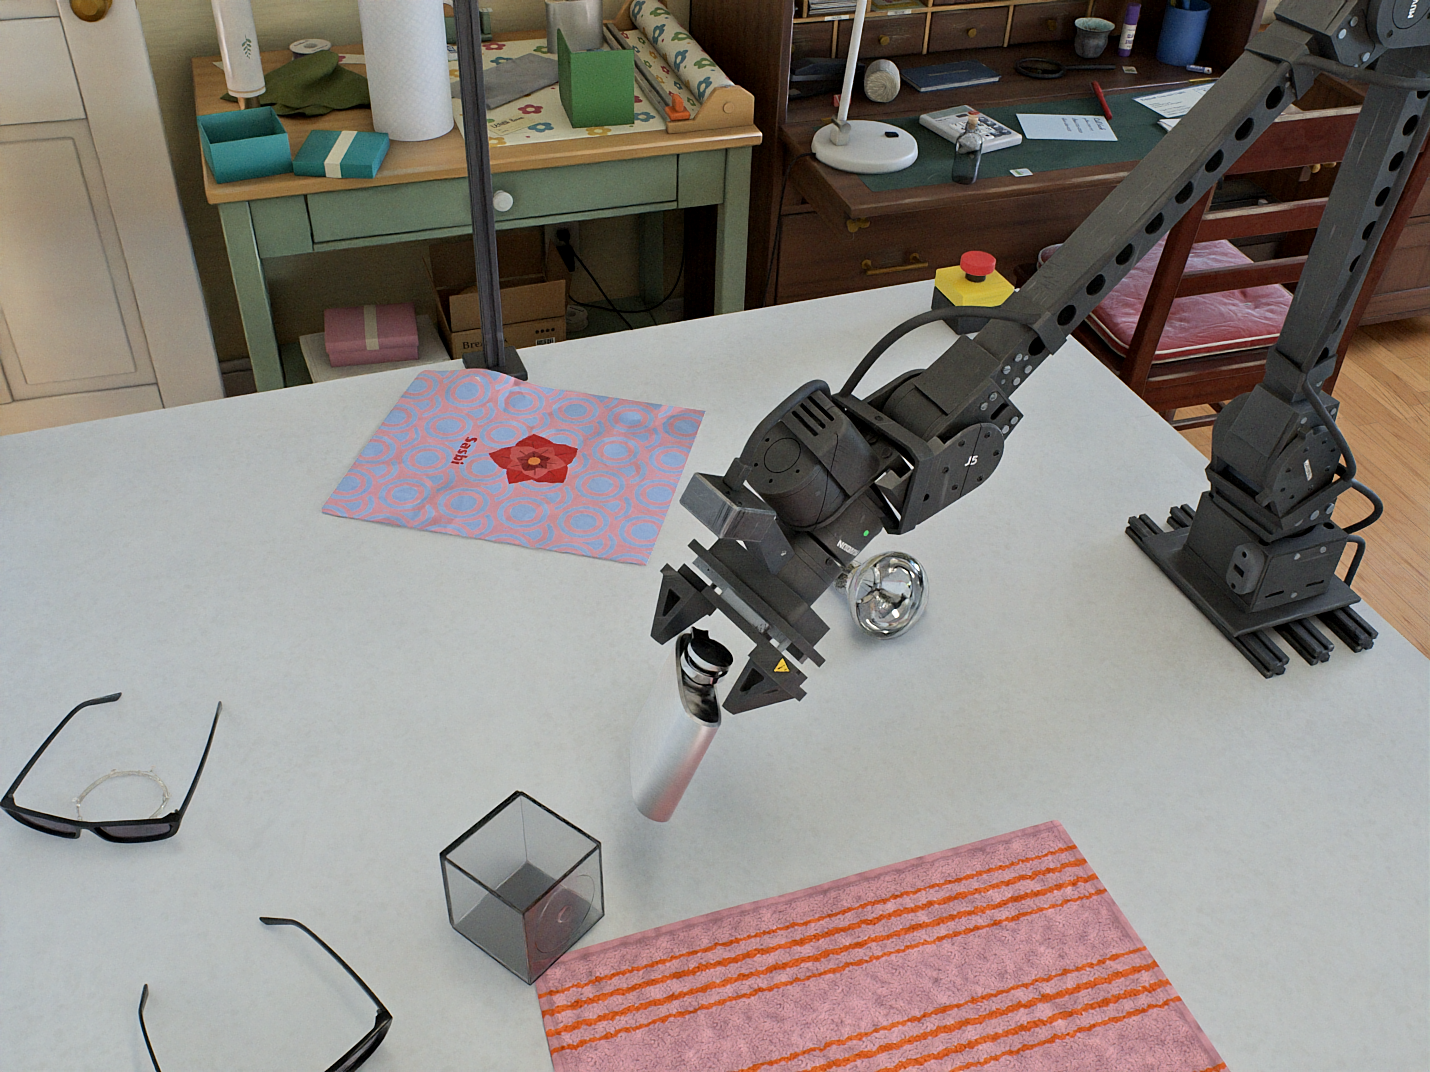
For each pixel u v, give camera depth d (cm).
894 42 251.4
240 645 118.4
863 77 241.4
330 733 111.0
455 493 135.7
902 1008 93.0
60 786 105.9
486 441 142.7
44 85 215.9
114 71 217.6
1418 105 96.8
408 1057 89.5
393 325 257.0
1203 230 205.1
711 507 83.5
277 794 106.0
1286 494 114.0
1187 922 99.6
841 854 103.3
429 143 212.6
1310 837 106.0
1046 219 257.7
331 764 108.5
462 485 136.7
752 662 90.1
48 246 231.8
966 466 91.3
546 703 114.3
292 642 118.9
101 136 223.1
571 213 220.3
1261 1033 92.9
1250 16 246.2
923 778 109.4
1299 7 87.7
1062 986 94.7
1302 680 119.4
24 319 238.3
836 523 91.7
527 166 210.7
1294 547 118.8
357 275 275.3
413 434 143.2
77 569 125.4
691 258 287.9
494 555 128.8
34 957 94.3
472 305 253.0
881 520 92.6
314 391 149.0
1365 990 95.7
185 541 128.9
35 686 113.9
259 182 200.2
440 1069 89.0
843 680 117.5
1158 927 99.2
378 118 212.5
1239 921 99.8
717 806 106.5
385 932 96.8
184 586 124.0
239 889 99.2
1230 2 250.5
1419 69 93.6
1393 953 98.1
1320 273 105.6
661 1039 90.7
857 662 119.3
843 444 86.5
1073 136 227.4
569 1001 92.6
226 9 200.1
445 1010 92.2
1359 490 117.1
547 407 147.9
